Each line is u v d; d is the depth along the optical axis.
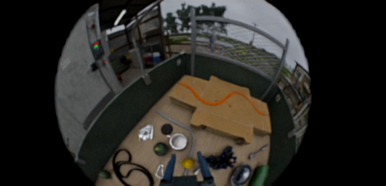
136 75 2.205
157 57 2.114
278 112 0.275
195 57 0.741
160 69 0.568
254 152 0.255
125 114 0.389
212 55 0.626
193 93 0.572
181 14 27.492
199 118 0.427
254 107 0.424
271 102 0.424
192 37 0.591
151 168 0.276
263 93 0.510
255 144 0.298
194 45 0.644
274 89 0.383
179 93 0.584
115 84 1.133
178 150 0.373
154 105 0.642
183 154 0.359
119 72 2.467
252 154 0.236
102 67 0.753
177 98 0.548
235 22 0.298
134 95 0.427
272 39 0.165
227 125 0.373
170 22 32.965
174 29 38.387
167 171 0.086
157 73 0.555
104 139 0.231
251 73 0.504
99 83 0.742
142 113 0.539
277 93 0.340
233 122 0.379
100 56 0.606
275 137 0.200
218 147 0.368
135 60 2.353
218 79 0.704
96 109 0.740
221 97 0.533
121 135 0.369
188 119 0.538
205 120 0.414
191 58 0.767
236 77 0.633
